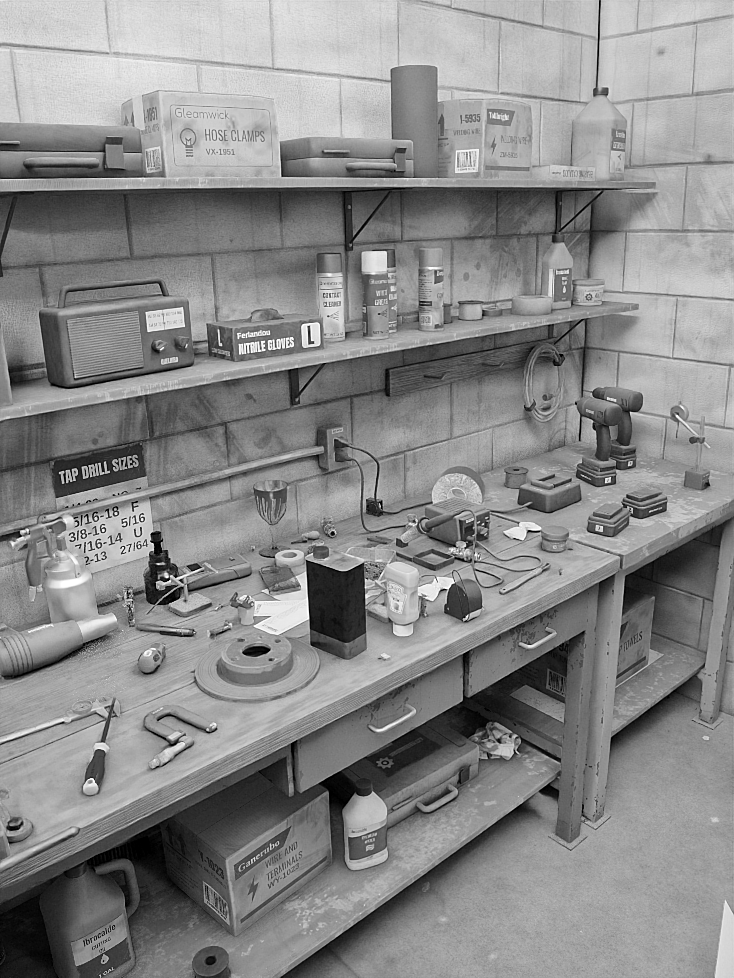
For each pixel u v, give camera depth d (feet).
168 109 5.047
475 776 7.470
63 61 5.250
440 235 7.832
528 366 8.795
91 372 5.262
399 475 8.190
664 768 8.609
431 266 7.009
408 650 5.391
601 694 7.408
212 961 5.527
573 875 7.253
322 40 6.489
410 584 5.401
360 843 6.368
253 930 5.912
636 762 8.722
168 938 5.854
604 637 7.235
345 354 6.315
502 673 6.132
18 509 5.731
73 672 5.223
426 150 6.669
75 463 5.923
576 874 7.262
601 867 7.330
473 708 8.792
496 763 7.667
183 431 6.480
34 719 4.734
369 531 7.338
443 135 7.065
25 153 4.466
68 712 4.748
